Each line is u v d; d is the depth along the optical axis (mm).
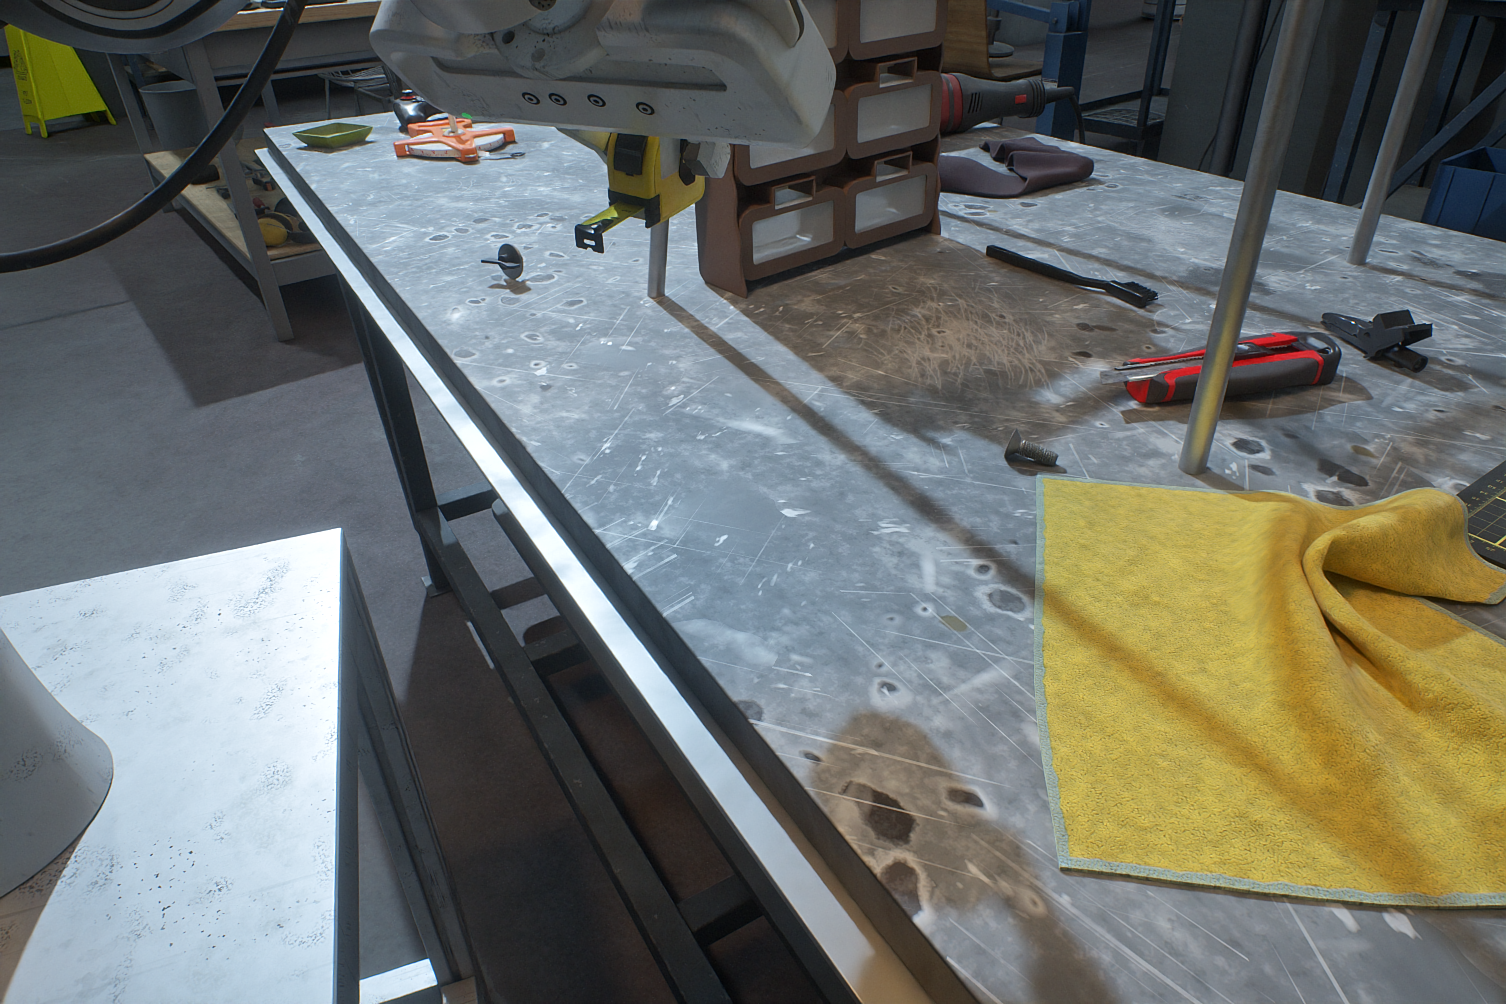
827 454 620
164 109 4183
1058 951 329
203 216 3329
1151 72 3963
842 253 954
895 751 407
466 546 1956
